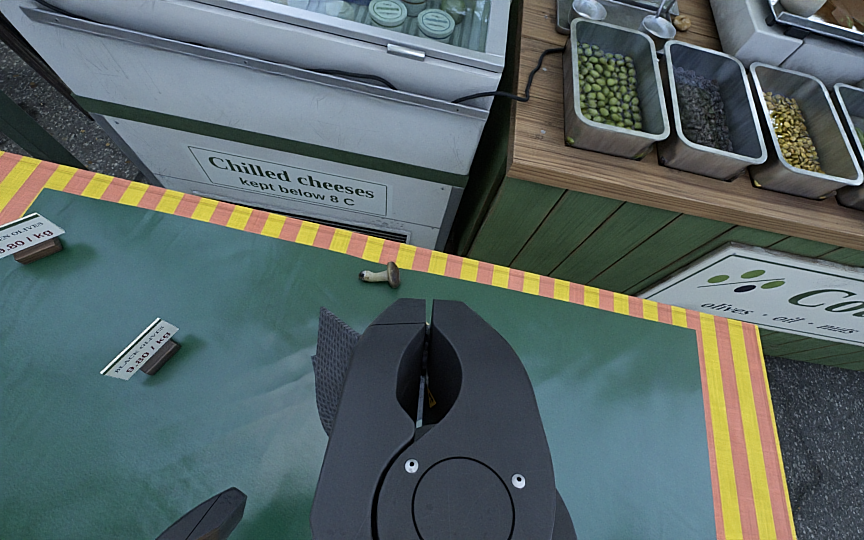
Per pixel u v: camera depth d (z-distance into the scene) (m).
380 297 0.554
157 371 0.470
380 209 1.037
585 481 0.499
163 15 0.600
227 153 0.897
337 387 0.273
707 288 0.964
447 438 0.108
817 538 1.294
